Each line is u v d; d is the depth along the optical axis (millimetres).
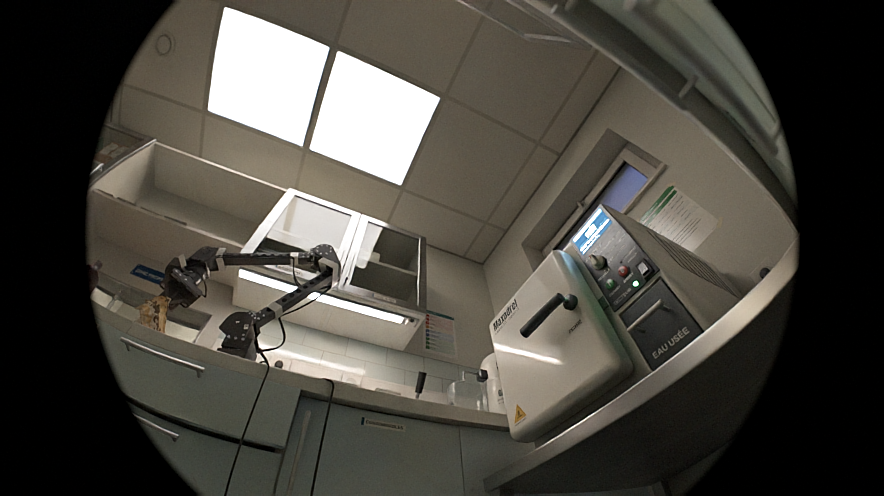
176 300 817
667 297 520
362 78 1718
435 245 2428
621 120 1595
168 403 495
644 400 406
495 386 1118
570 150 1963
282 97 1747
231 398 565
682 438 538
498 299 2159
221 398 555
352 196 2149
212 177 1602
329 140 1915
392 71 1703
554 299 635
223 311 1291
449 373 1585
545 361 658
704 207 1029
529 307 777
